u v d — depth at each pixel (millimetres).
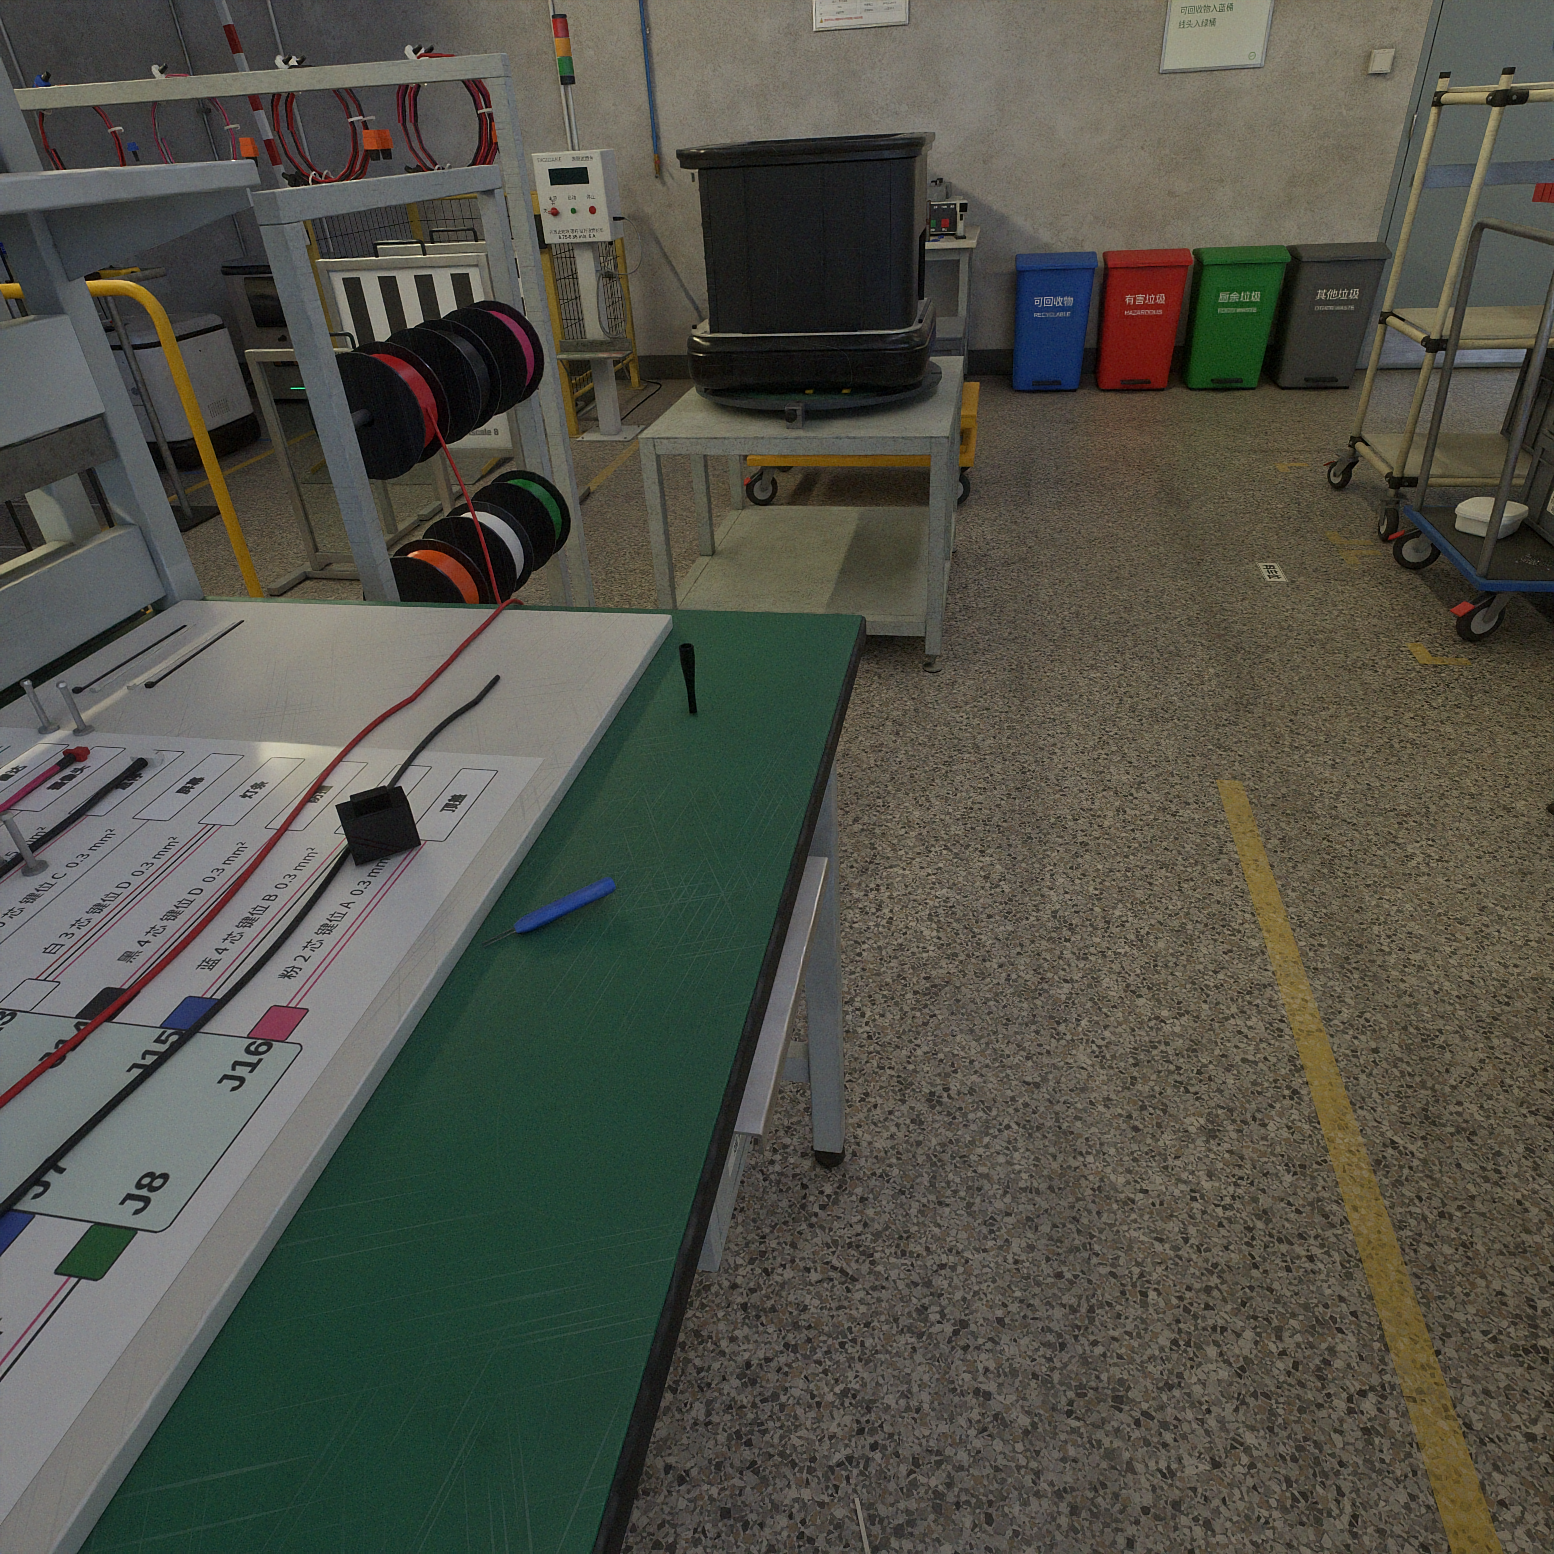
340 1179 507
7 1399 410
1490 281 4933
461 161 5475
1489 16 4425
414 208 5436
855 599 2744
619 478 4284
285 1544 376
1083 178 5009
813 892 1022
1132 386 5083
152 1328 432
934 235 4874
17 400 930
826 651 978
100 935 651
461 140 5420
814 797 776
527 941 649
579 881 698
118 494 1076
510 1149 517
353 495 1217
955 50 4828
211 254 5986
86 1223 476
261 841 731
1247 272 4721
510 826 731
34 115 5727
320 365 1137
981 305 5392
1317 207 4900
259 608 1101
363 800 769
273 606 1104
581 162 4220
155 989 607
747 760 819
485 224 1526
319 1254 474
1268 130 4776
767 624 1037
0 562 3779
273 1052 560
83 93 1704
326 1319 447
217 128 5608
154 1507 388
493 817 741
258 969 614
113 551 1061
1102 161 4957
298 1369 430
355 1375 426
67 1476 385
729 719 877
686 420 2587
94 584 1040
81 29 5465
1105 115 4858
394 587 1302
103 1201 485
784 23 4892
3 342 914
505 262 1550
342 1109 525
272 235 1071
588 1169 505
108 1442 395
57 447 983
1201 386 5027
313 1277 464
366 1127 533
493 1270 463
